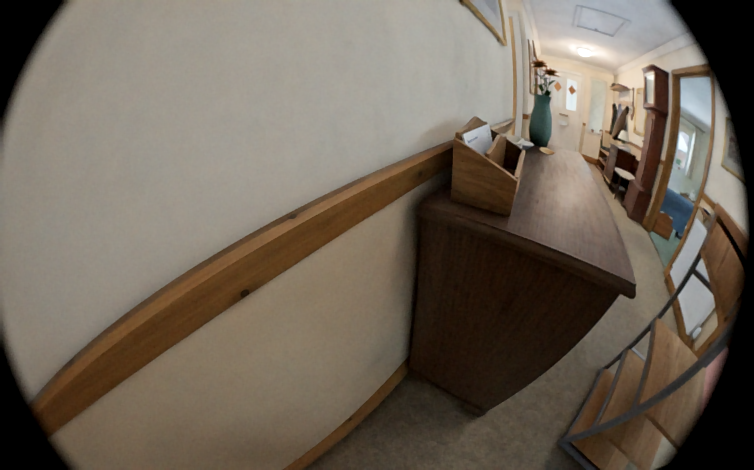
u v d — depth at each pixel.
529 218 0.300
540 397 0.586
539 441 0.419
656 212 1.006
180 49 0.087
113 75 0.053
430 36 0.282
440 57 0.322
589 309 0.216
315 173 0.231
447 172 0.477
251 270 0.197
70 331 0.052
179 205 0.137
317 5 0.144
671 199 0.833
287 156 0.199
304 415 0.380
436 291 0.464
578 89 2.699
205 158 0.142
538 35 1.900
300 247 0.236
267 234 0.196
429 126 0.365
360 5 0.174
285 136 0.190
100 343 0.076
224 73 0.124
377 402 0.709
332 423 0.517
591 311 0.213
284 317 0.260
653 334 0.244
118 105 0.069
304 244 0.238
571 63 2.459
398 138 0.313
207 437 0.191
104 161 0.075
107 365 0.078
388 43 0.229
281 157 0.195
